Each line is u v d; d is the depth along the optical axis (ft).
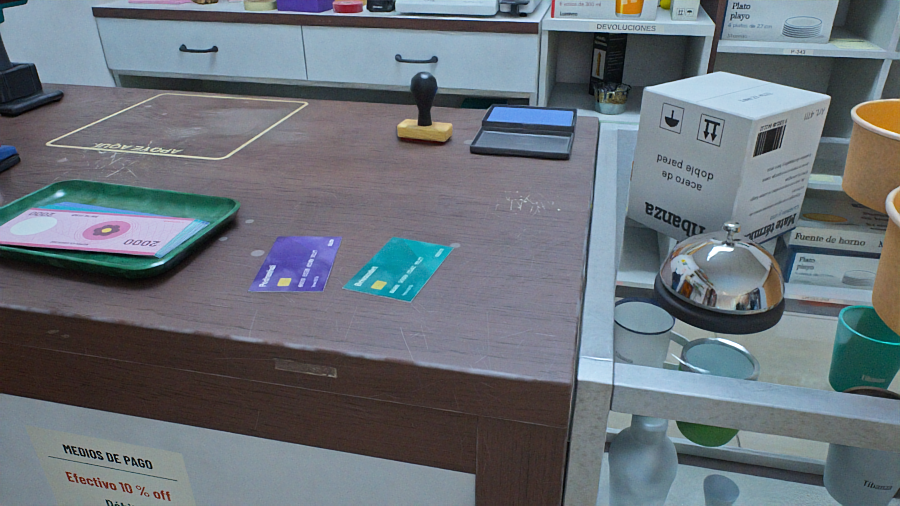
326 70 6.488
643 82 7.396
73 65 6.576
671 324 2.657
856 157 1.964
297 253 1.698
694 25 5.714
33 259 1.623
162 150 2.395
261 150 2.397
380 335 1.383
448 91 6.381
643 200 1.817
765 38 6.001
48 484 1.933
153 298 1.513
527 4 5.840
